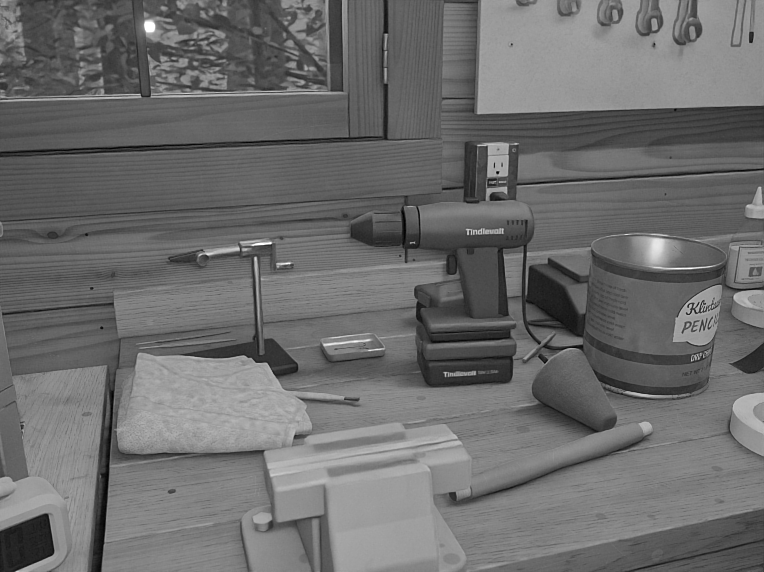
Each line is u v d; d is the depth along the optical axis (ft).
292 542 2.035
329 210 3.722
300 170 3.560
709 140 4.245
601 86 3.829
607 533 2.144
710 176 4.319
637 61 3.846
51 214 3.298
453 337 2.999
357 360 3.298
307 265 3.773
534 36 3.647
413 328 3.660
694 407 2.870
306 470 1.715
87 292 3.501
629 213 4.234
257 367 2.950
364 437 1.849
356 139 3.654
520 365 3.244
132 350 3.409
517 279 4.067
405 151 3.682
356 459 1.753
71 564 2.216
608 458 2.526
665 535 2.172
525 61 3.671
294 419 2.637
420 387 3.043
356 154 3.615
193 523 2.192
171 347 3.441
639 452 2.561
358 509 1.663
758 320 3.642
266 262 3.707
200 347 3.441
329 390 3.019
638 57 3.841
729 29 3.945
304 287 3.729
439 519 2.131
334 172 3.610
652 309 2.829
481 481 2.290
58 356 3.549
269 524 2.087
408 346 3.446
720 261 2.998
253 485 2.378
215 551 2.073
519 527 2.172
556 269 3.867
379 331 3.623
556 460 2.419
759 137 4.338
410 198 3.828
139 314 3.531
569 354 2.780
